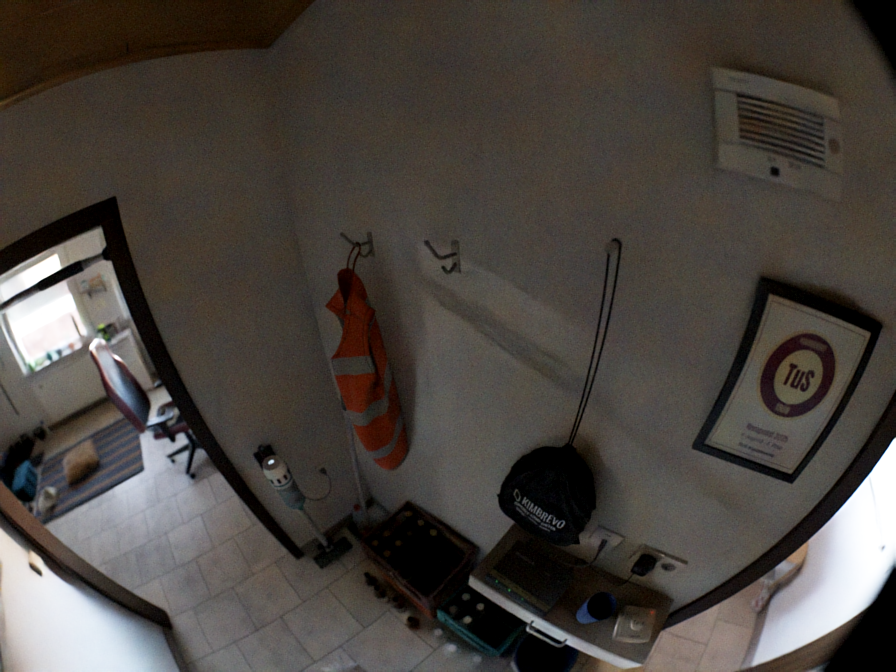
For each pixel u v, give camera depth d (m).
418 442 1.026
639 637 0.328
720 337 0.287
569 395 0.523
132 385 1.934
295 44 0.679
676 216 0.292
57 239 0.510
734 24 0.104
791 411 0.194
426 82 0.478
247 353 1.070
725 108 0.163
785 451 0.199
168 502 1.771
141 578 1.119
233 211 0.911
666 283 0.333
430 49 0.436
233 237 0.935
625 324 0.402
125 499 1.706
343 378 0.844
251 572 1.358
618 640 0.362
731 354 0.277
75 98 0.416
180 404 0.901
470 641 0.913
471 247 0.570
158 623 0.803
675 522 0.389
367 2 0.460
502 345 0.604
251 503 1.182
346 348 0.808
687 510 0.366
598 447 0.505
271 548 1.534
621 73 0.260
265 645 0.929
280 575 1.363
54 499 1.398
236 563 1.402
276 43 0.740
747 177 0.195
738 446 0.274
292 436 1.294
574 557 0.640
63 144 0.446
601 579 0.548
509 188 0.465
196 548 1.453
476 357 0.671
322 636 1.024
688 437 0.354
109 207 0.611
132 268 0.710
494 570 0.643
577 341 0.477
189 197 0.794
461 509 1.007
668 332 0.350
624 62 0.248
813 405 0.160
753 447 0.250
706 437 0.317
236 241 0.946
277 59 0.771
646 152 0.289
